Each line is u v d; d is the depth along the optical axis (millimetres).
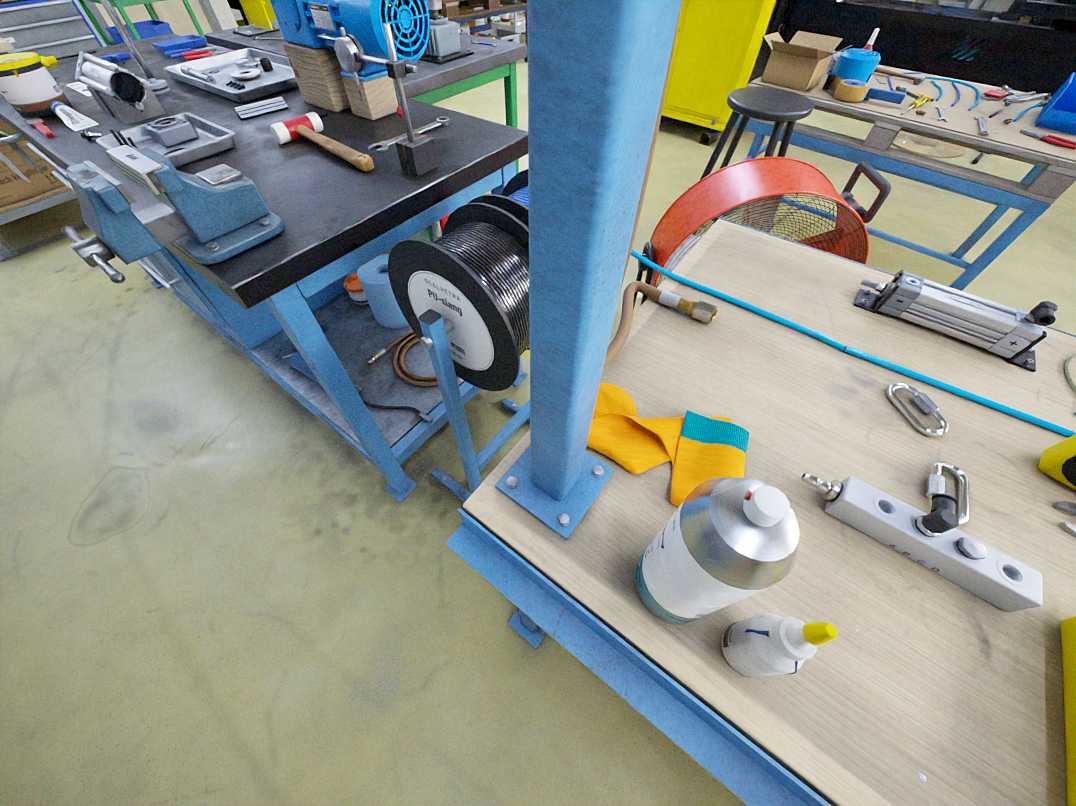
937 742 283
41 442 1467
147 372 1678
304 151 889
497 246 619
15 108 1045
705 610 274
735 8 2575
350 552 1218
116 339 1805
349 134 948
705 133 3048
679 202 1315
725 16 2632
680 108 3150
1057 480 406
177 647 1064
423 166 803
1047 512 387
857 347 528
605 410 465
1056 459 397
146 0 2640
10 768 911
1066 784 267
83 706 984
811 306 580
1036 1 1767
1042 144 1344
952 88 1722
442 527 1264
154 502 1320
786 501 201
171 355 1739
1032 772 272
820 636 228
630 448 425
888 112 1531
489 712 978
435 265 588
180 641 1073
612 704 986
